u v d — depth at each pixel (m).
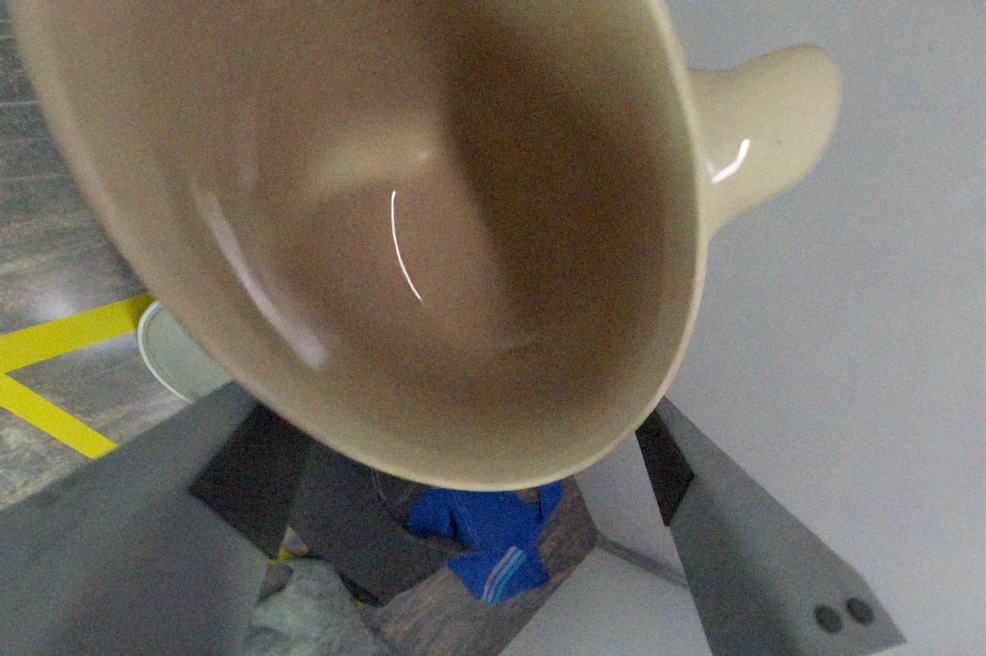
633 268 0.093
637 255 0.088
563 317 0.140
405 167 0.105
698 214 0.062
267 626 0.325
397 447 0.073
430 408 0.098
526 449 0.090
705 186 0.060
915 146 0.172
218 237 0.055
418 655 0.495
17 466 0.221
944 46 0.150
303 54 0.066
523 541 0.555
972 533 0.283
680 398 0.368
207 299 0.051
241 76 0.056
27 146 0.195
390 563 0.398
